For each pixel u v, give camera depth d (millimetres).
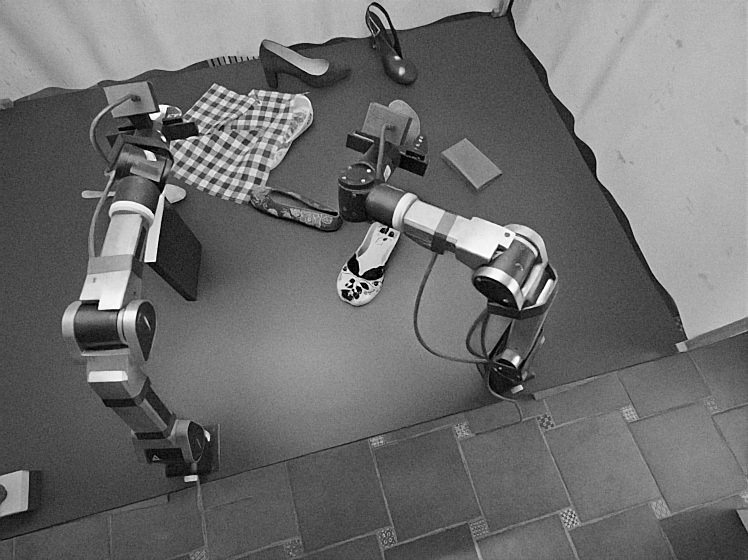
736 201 790
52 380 932
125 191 636
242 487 1594
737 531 1535
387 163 720
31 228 1074
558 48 1187
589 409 1693
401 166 776
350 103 1224
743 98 744
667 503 1568
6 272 1029
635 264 1029
